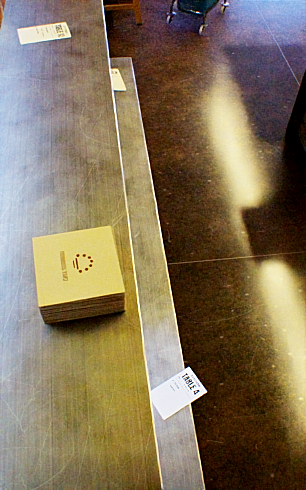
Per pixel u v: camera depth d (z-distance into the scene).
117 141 0.951
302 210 2.792
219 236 2.653
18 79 1.066
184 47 3.790
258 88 3.496
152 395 1.151
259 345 2.270
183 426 1.110
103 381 0.659
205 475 1.913
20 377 0.657
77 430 0.617
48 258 0.709
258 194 2.854
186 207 2.770
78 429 0.618
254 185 2.897
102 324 0.711
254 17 4.141
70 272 0.695
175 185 2.871
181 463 1.060
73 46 1.154
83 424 0.622
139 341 0.697
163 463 1.059
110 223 0.826
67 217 0.830
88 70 1.094
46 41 1.165
